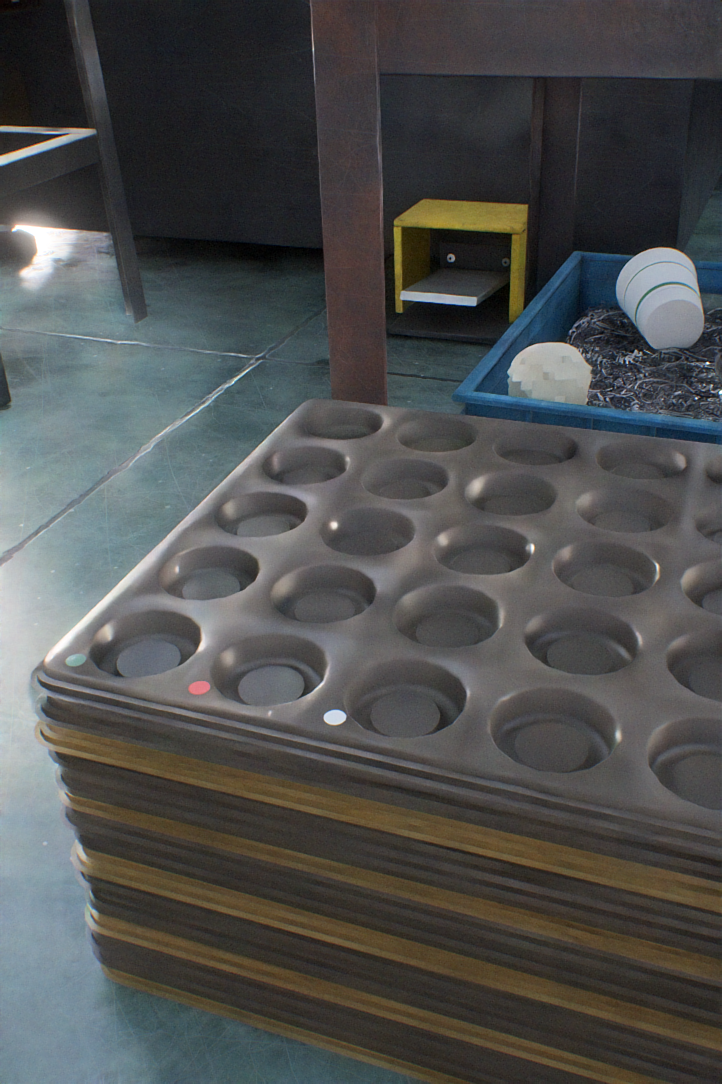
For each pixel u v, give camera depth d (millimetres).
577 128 1067
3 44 1438
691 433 744
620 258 1083
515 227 1169
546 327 1003
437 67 579
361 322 669
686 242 1340
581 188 1243
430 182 1307
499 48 562
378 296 656
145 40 1358
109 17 1362
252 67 1322
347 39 587
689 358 950
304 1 1259
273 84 1323
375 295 656
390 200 1338
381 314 661
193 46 1338
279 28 1286
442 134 1273
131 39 1365
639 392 872
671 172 1197
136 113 1413
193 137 1398
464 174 1287
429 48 576
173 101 1384
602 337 998
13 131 1230
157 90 1385
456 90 1243
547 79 1056
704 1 514
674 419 741
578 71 552
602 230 1257
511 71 565
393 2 572
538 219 1125
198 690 397
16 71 1451
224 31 1313
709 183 1516
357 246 645
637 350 957
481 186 1286
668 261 977
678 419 740
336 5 581
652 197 1218
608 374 925
